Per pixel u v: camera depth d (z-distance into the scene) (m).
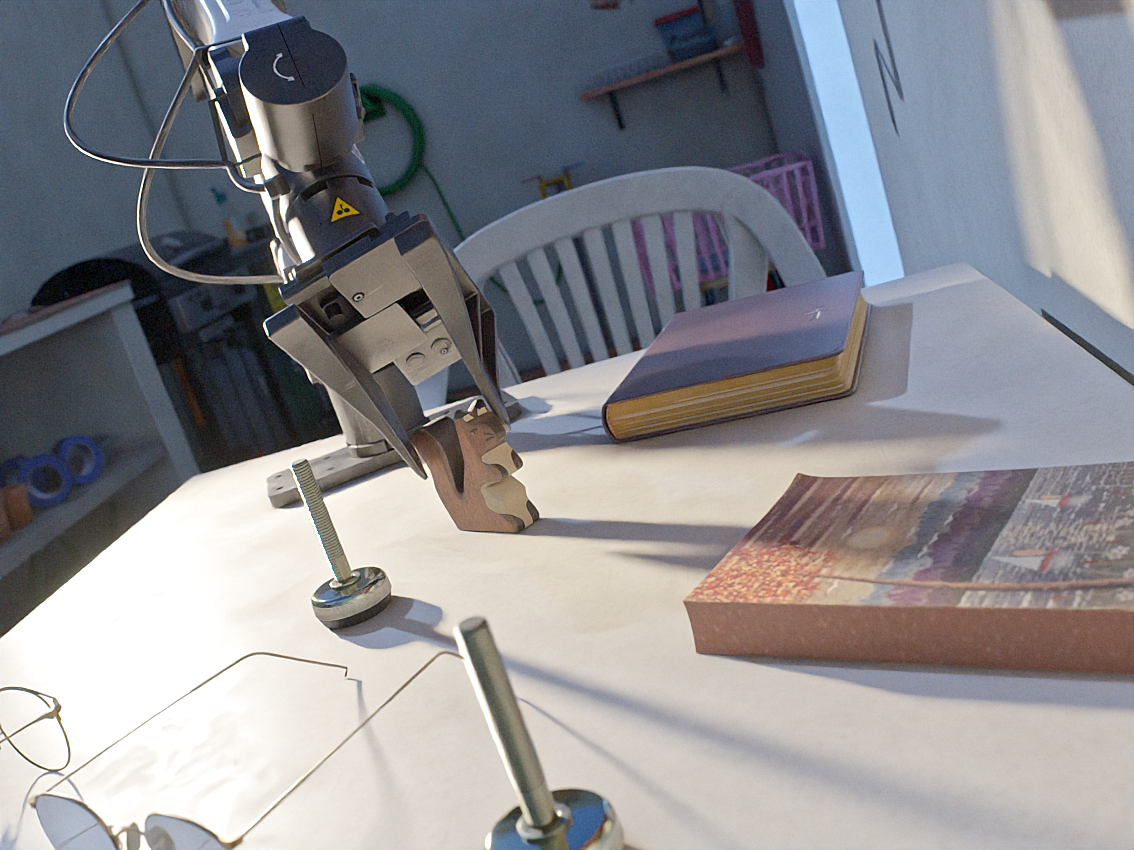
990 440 0.542
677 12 3.942
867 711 0.364
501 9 4.170
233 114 0.685
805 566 0.427
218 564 0.747
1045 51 0.681
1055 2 0.636
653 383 0.725
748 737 0.372
